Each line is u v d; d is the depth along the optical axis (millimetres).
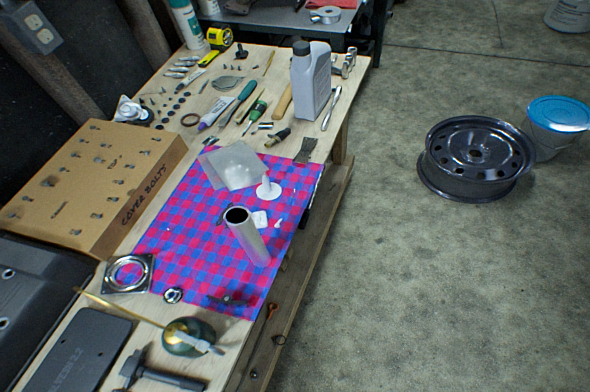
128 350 716
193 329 650
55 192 864
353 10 1273
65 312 761
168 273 805
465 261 1582
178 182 953
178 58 1262
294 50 842
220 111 1076
